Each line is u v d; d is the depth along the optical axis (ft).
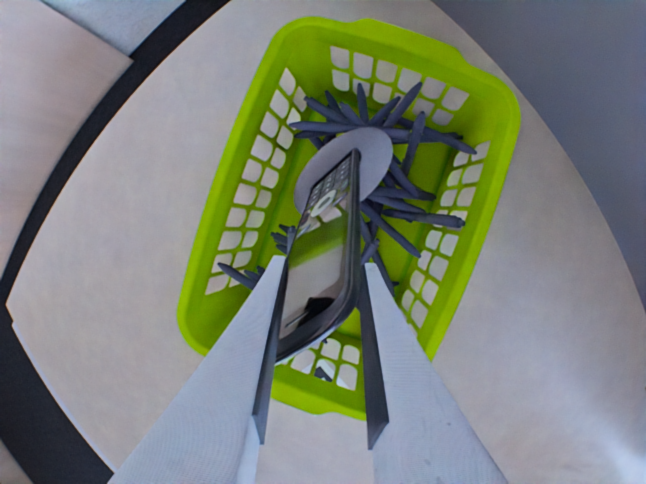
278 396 0.966
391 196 1.173
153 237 1.483
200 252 0.955
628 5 0.453
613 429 1.304
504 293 1.331
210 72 1.386
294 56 0.983
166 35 3.740
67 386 1.676
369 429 0.204
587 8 0.592
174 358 1.529
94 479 4.751
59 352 1.652
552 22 0.766
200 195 1.438
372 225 1.268
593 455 1.330
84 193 1.518
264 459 1.531
